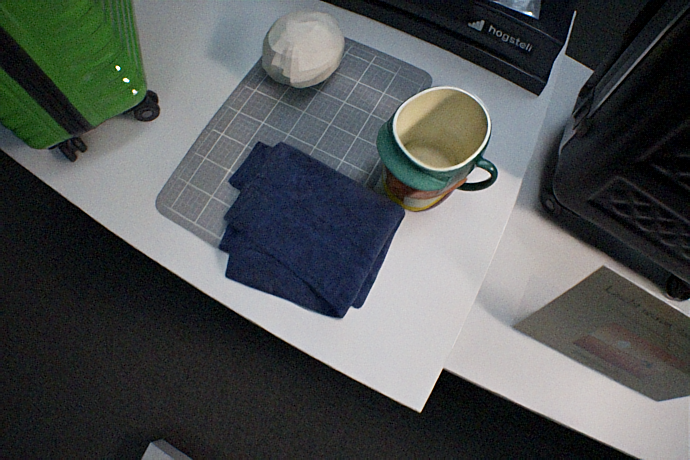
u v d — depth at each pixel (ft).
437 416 4.731
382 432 4.668
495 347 2.141
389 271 1.994
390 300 1.951
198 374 4.826
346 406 4.760
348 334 1.900
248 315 1.916
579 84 2.709
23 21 1.200
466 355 2.128
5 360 4.730
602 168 1.658
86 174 2.127
